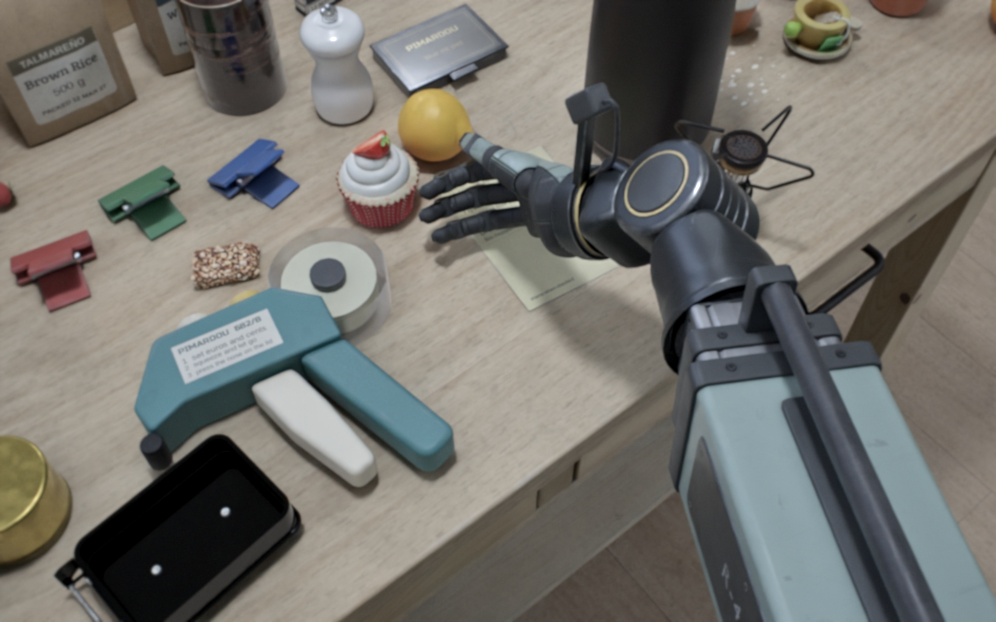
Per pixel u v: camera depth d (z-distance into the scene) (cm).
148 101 94.2
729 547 45.3
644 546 160.9
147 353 77.8
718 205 60.0
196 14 83.9
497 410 75.0
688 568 158.8
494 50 96.2
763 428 46.3
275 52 90.9
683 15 74.9
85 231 83.7
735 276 54.4
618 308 80.5
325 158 90.0
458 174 80.2
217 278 80.9
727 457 45.4
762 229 85.3
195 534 67.5
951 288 191.1
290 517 66.8
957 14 102.0
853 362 48.7
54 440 73.4
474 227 81.3
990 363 181.3
